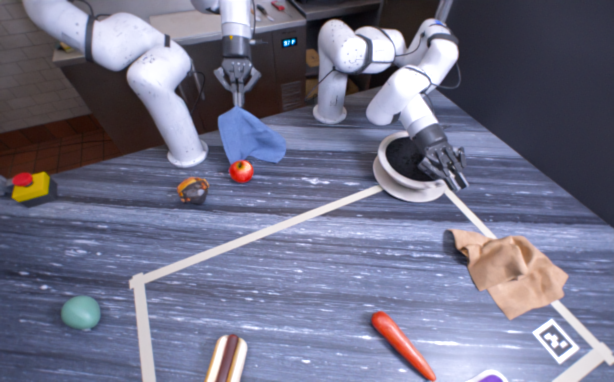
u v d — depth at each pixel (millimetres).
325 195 815
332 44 772
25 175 735
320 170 874
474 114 1039
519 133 913
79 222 743
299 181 845
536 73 812
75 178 833
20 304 615
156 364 553
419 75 667
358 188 834
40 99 1960
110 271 664
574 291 660
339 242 724
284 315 613
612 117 694
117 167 863
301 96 1922
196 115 1698
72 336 579
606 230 764
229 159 823
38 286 639
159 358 559
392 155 818
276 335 589
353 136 974
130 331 587
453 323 611
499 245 643
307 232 740
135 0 1416
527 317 622
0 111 1915
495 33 878
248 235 730
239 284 652
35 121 2047
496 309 631
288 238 728
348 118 1034
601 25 658
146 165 871
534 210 799
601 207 776
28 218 747
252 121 809
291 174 862
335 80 890
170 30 1386
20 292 630
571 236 750
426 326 606
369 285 658
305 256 698
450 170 701
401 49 893
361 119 1032
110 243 708
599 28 663
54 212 760
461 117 1052
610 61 664
